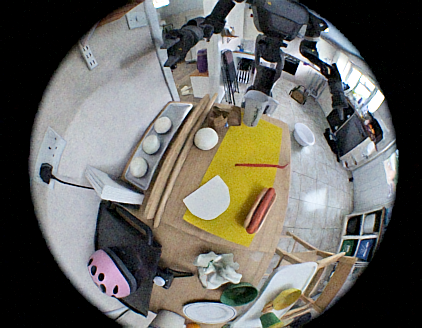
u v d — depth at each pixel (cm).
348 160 86.1
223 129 36.0
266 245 21.8
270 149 32.1
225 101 152.8
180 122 38.7
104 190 14.6
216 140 30.9
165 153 35.4
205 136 29.5
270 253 21.9
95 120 16.7
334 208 79.9
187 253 23.3
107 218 20.5
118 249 16.9
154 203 24.2
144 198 29.6
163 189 27.6
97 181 14.9
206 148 30.7
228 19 42.4
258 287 56.6
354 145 66.4
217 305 13.1
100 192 14.0
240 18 61.2
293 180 102.1
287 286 13.2
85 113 12.2
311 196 92.6
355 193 73.7
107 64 10.0
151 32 12.8
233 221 24.9
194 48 232.5
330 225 71.8
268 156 31.2
